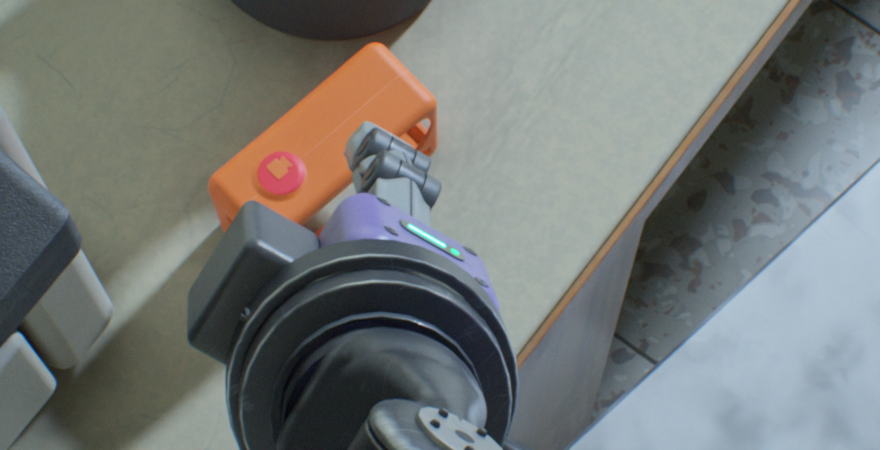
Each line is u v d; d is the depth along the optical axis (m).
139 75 0.747
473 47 0.750
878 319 0.758
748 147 1.545
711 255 1.521
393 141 0.621
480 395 0.489
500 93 0.745
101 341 0.719
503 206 0.733
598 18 0.753
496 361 0.509
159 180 0.736
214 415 0.712
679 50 0.749
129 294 0.724
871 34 1.571
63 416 0.711
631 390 0.751
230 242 0.535
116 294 0.724
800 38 1.570
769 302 0.759
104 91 0.745
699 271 1.517
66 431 0.710
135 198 0.734
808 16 1.575
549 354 0.978
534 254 0.728
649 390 0.750
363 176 0.613
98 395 0.714
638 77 0.747
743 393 0.750
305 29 0.736
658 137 0.740
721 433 0.746
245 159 0.687
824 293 0.760
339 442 0.475
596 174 0.736
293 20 0.728
